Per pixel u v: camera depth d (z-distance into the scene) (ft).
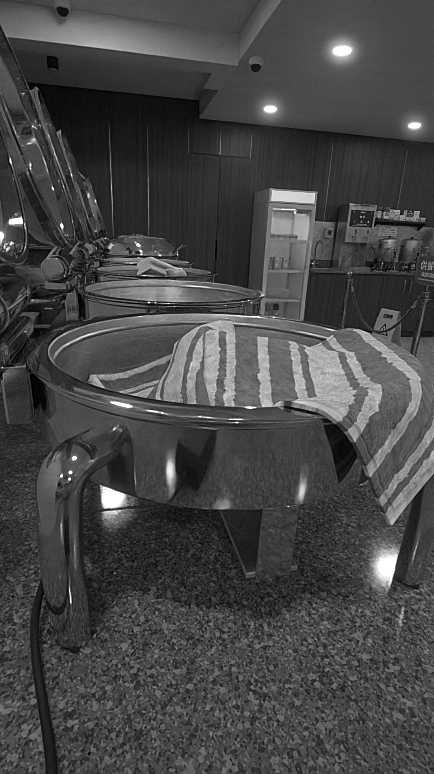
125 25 9.924
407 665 1.135
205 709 1.010
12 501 1.752
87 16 9.715
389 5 7.826
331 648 1.175
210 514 1.723
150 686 1.056
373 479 1.057
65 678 1.066
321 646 1.180
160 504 1.778
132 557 1.477
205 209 17.251
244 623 1.241
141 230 17.011
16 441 2.246
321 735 0.965
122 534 1.588
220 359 1.505
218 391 1.381
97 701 1.017
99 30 9.853
